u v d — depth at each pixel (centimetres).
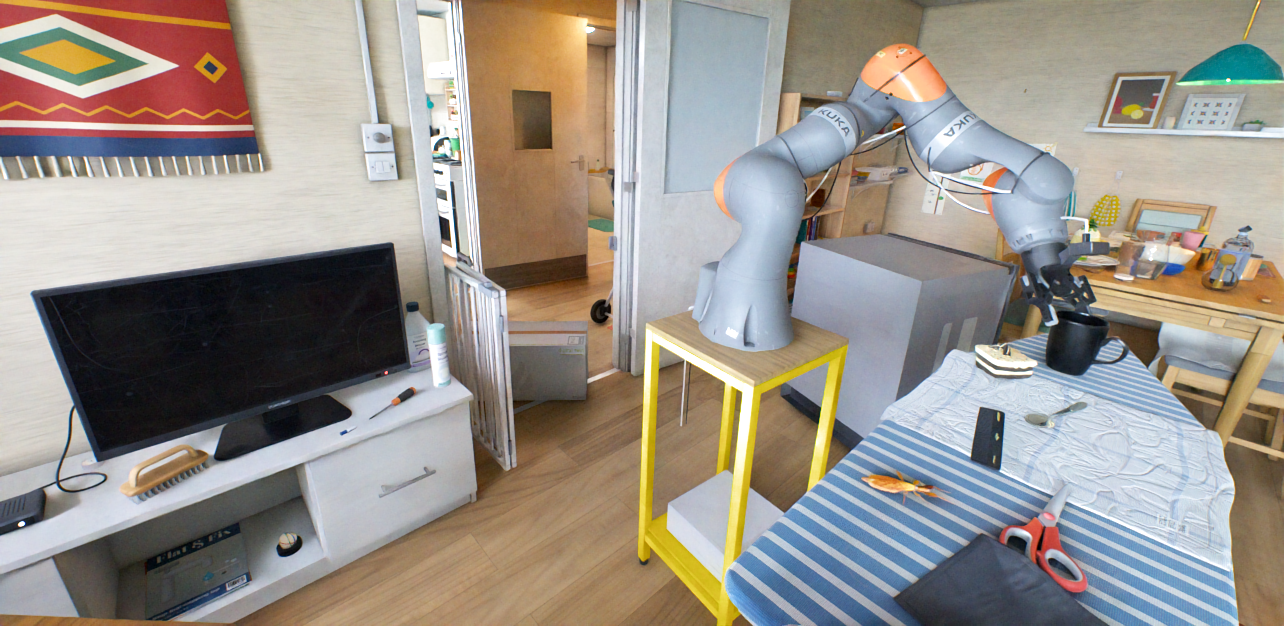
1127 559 54.6
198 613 128.5
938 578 51.4
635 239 243.6
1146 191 340.9
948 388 88.9
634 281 250.6
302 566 142.5
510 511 174.6
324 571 148.0
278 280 133.1
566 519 171.9
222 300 125.9
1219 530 58.9
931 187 437.6
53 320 106.8
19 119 109.3
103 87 115.6
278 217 146.9
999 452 71.0
